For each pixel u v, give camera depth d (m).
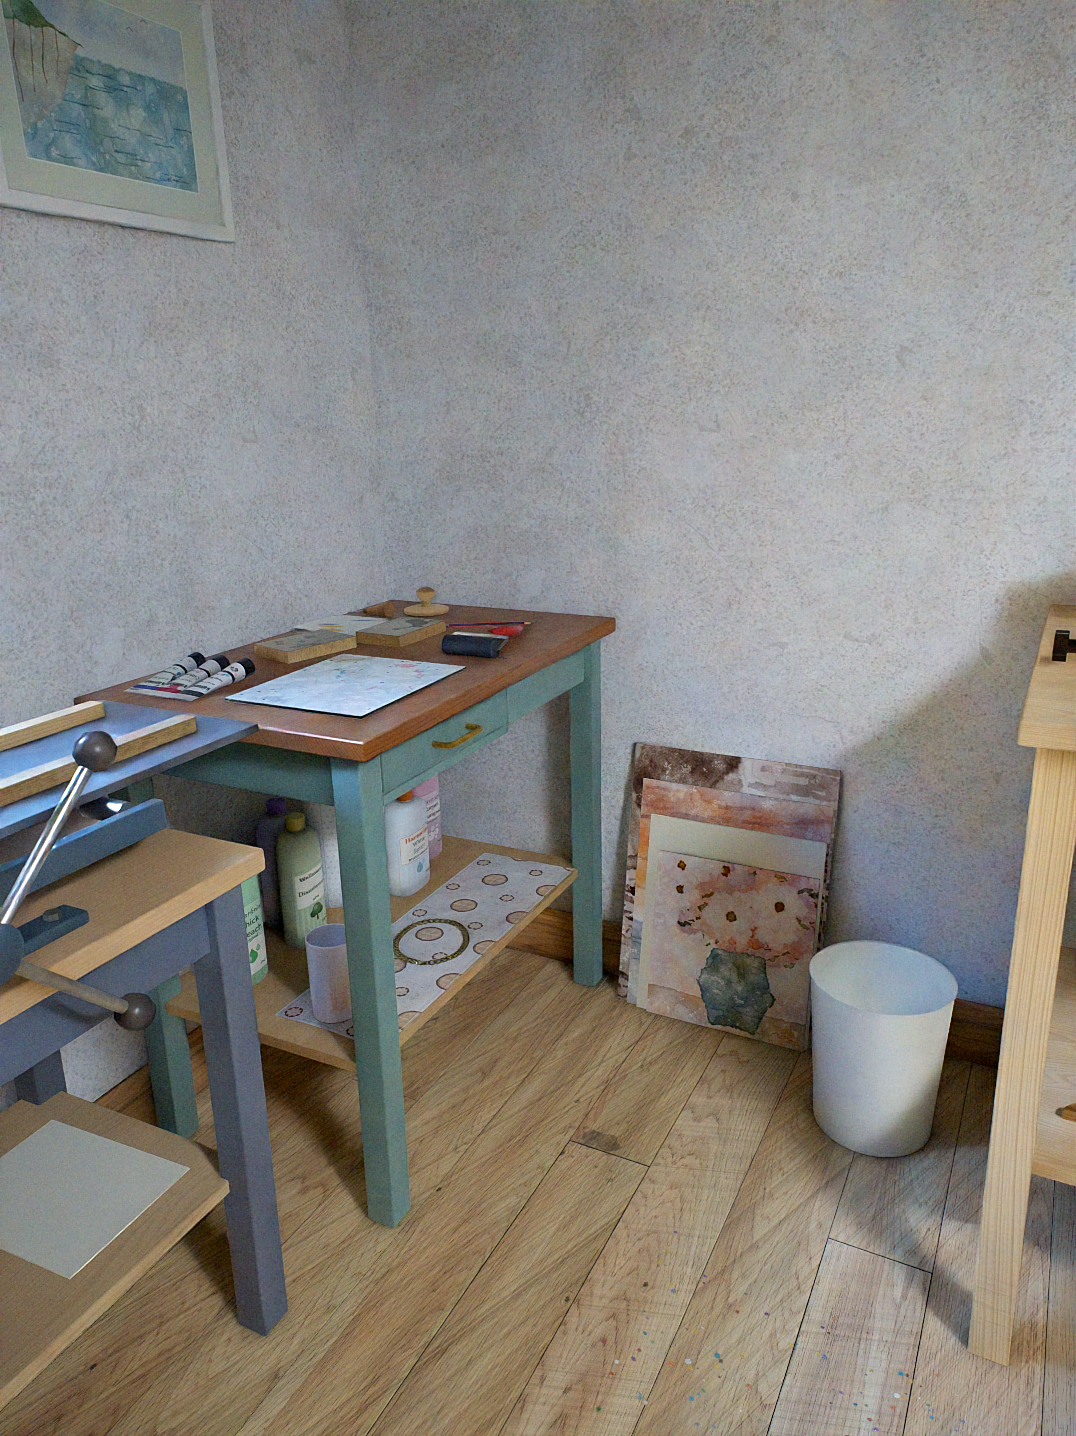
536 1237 1.656
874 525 1.874
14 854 1.330
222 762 1.585
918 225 1.717
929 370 1.767
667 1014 2.215
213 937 1.313
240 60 1.836
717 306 1.893
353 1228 1.682
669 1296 1.545
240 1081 1.380
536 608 2.232
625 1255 1.617
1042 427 1.716
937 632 1.876
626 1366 1.439
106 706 1.534
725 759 2.122
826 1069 1.817
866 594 1.913
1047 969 1.257
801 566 1.952
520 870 2.258
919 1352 1.453
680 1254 1.617
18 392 1.533
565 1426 1.361
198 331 1.817
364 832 1.476
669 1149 1.835
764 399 1.900
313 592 2.165
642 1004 2.246
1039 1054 1.291
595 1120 1.911
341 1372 1.442
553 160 1.955
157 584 1.799
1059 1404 1.382
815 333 1.831
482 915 2.069
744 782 2.109
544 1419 1.370
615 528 2.099
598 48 1.867
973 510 1.795
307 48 1.977
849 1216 1.684
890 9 1.657
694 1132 1.875
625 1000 2.279
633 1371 1.432
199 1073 2.009
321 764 1.495
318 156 2.034
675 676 2.129
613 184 1.918
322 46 2.012
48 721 1.405
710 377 1.933
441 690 1.638
